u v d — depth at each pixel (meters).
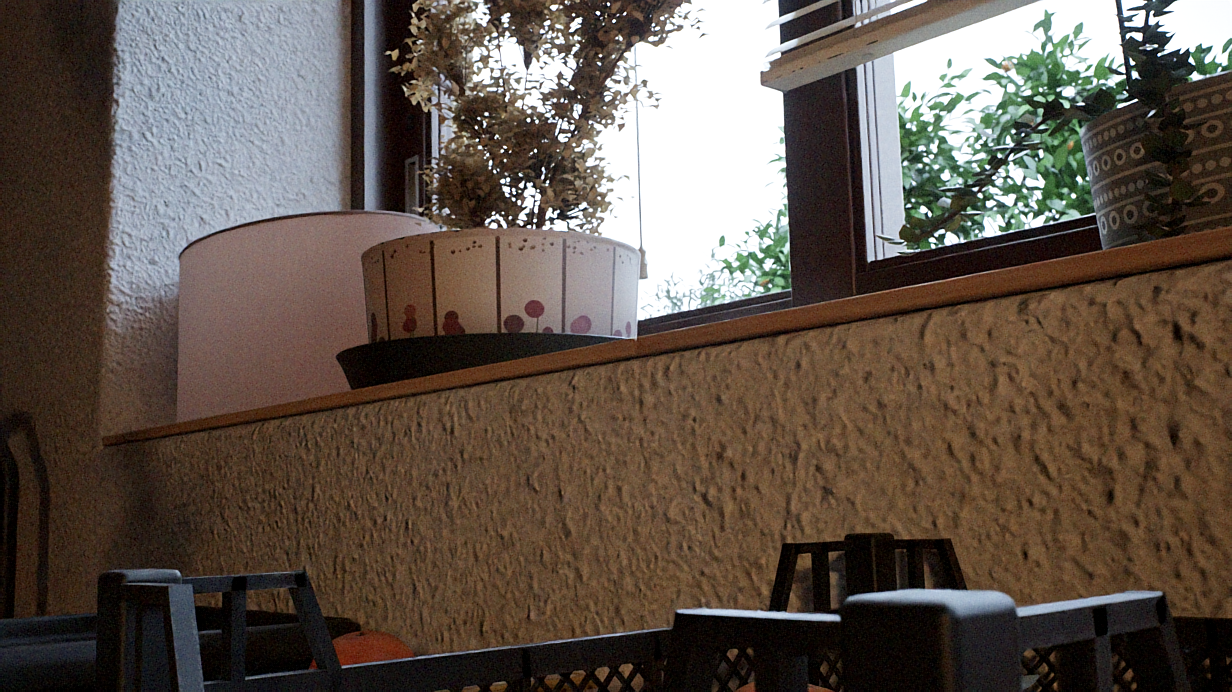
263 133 1.810
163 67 1.722
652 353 0.838
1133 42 0.729
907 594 0.180
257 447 1.261
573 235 1.138
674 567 0.797
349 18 1.930
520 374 0.939
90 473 1.625
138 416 1.641
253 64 1.813
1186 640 0.524
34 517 1.788
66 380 1.723
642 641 0.527
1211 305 0.553
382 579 1.063
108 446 1.606
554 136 1.157
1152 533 0.566
